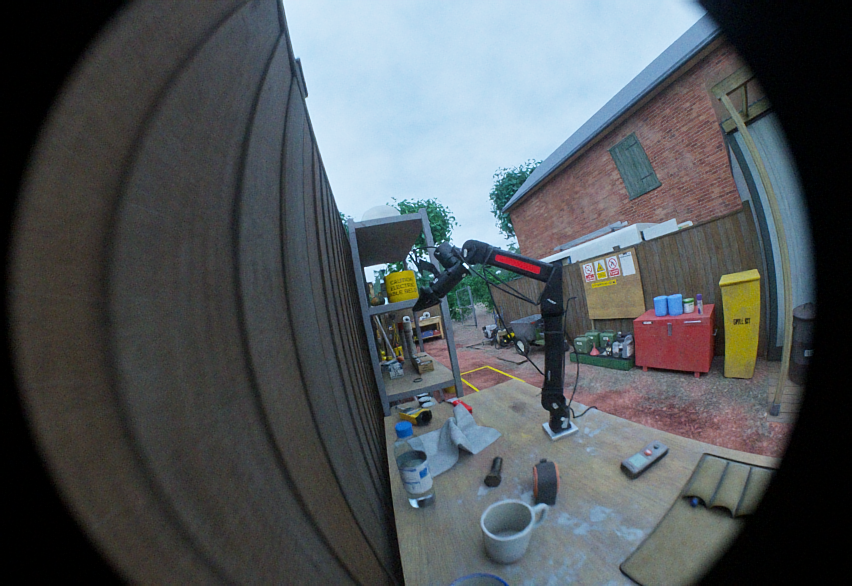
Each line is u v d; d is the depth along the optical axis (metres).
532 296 4.642
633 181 3.778
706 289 1.043
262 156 0.181
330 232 0.665
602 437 0.373
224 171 0.117
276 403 0.148
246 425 0.104
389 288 1.157
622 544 0.092
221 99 0.091
